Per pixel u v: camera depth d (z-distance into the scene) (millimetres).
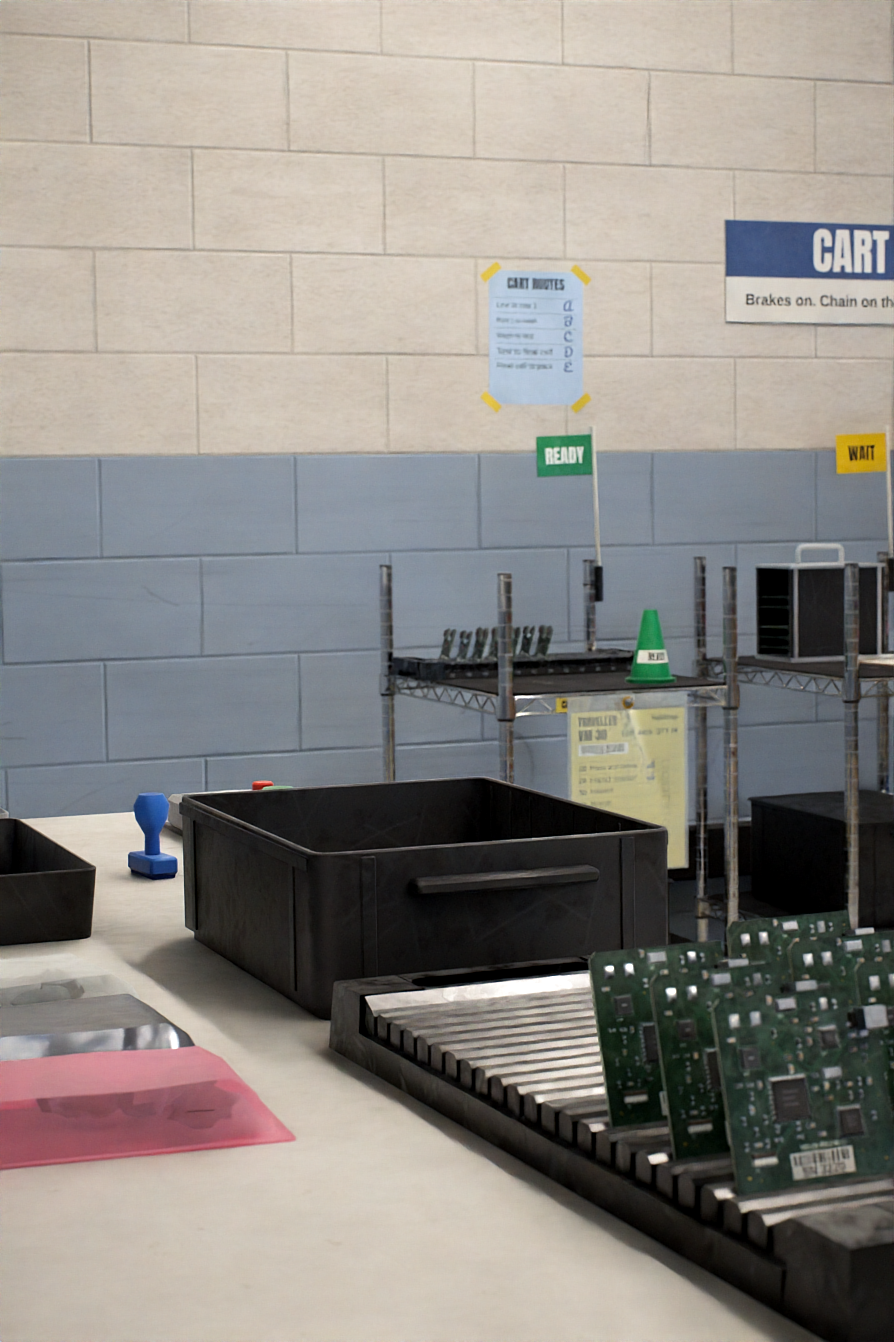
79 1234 888
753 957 1002
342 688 4869
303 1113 1057
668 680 4189
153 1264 852
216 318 4716
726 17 5084
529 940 1275
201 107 4675
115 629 4685
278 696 4820
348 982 1175
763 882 4750
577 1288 820
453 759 4972
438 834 1544
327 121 4772
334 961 1235
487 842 1263
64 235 4593
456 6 4856
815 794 4835
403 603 4906
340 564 4849
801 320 5196
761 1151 843
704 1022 898
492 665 4373
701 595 4779
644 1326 781
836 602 4668
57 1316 799
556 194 4968
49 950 1447
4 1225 900
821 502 5254
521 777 5032
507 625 3990
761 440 5188
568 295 4993
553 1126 955
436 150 4862
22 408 4587
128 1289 825
